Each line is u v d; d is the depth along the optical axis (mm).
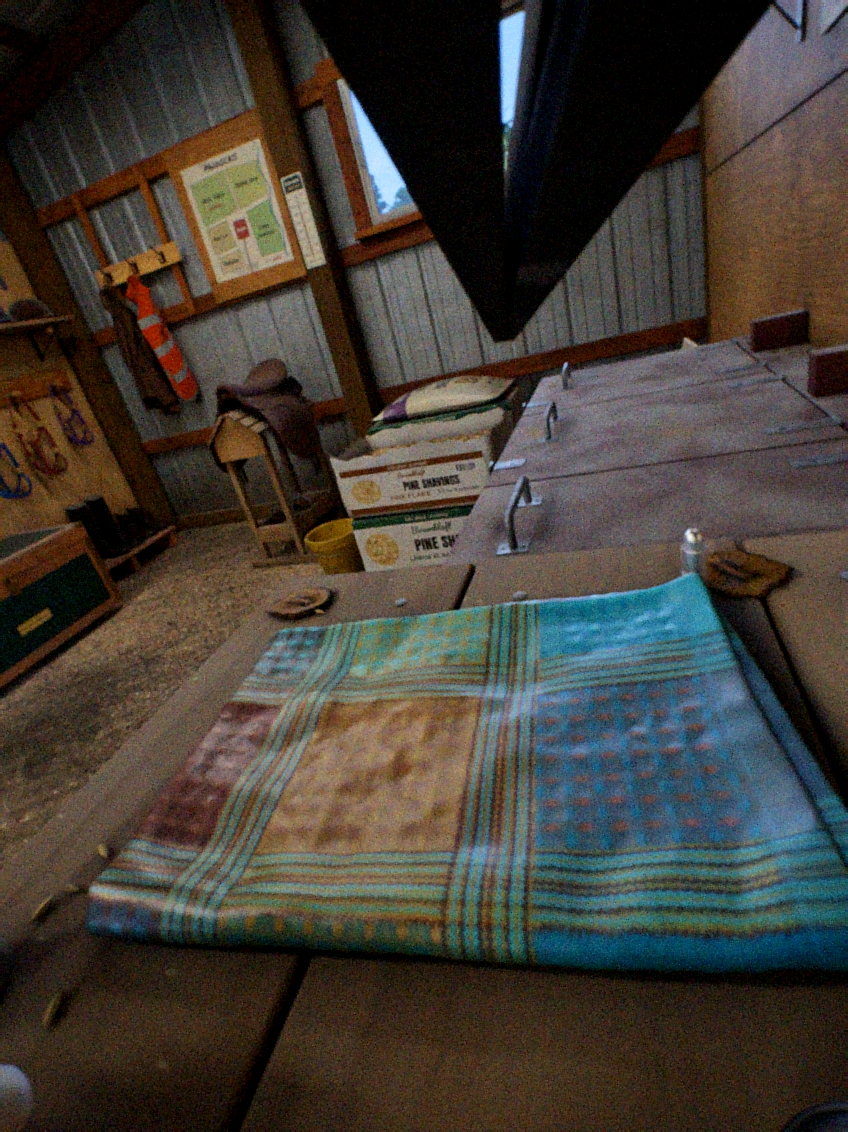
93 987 174
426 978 153
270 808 206
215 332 3349
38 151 3173
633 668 221
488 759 199
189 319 3361
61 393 3479
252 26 2418
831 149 965
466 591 353
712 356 1291
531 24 51
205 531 3948
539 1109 123
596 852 158
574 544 620
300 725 245
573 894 148
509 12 2279
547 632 259
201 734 279
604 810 168
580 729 203
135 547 3536
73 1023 166
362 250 2843
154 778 257
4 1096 106
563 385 1371
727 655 209
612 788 176
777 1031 125
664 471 743
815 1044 121
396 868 167
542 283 57
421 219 2688
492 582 343
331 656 291
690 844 150
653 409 1021
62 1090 150
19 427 3221
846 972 131
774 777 158
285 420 2725
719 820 154
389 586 374
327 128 2674
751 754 168
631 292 2611
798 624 241
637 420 984
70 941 191
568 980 144
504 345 2890
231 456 2724
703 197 2293
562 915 143
